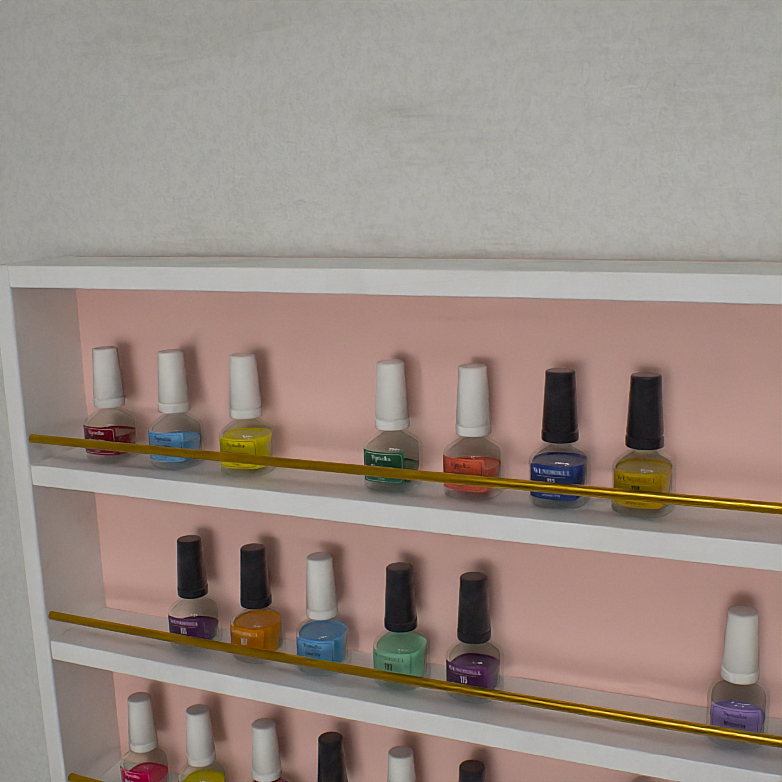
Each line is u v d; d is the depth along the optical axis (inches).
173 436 25.80
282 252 25.81
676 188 21.86
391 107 23.94
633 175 22.15
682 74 21.34
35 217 28.60
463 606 23.93
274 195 25.58
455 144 23.53
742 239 21.55
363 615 26.64
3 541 31.61
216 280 23.44
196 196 26.45
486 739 23.24
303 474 25.39
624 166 22.18
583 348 22.98
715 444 22.28
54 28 27.10
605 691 24.45
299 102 24.81
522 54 22.53
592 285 20.15
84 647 27.48
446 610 25.67
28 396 26.70
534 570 24.53
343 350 25.31
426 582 25.73
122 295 27.54
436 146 23.72
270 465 24.06
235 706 28.91
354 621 26.78
